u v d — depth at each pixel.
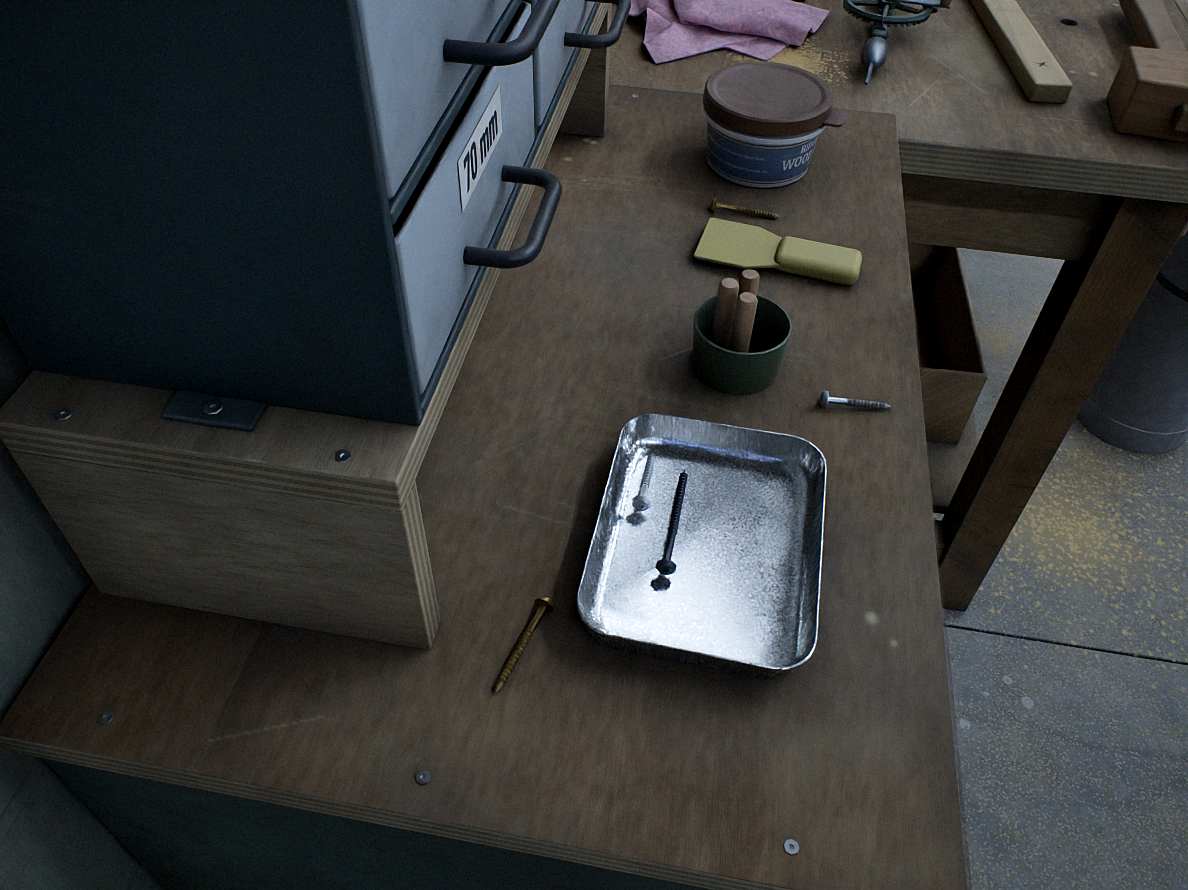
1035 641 1.438
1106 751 1.317
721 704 0.433
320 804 0.406
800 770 0.412
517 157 0.486
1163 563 1.544
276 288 0.338
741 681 0.442
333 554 0.404
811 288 0.651
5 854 0.446
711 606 0.468
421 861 0.462
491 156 0.434
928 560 0.492
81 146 0.308
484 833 0.395
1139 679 1.396
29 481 0.406
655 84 0.965
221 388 0.384
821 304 0.639
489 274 0.458
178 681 0.437
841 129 0.806
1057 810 1.258
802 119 0.691
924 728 0.427
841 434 0.554
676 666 0.447
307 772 0.408
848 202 0.727
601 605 0.467
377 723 0.424
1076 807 1.261
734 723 0.427
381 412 0.376
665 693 0.437
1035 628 1.454
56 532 0.449
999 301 2.018
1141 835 1.237
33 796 0.460
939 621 0.466
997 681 1.389
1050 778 1.288
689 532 0.500
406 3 0.300
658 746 0.419
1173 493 1.648
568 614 0.465
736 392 0.574
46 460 0.391
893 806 0.402
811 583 0.466
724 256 0.660
